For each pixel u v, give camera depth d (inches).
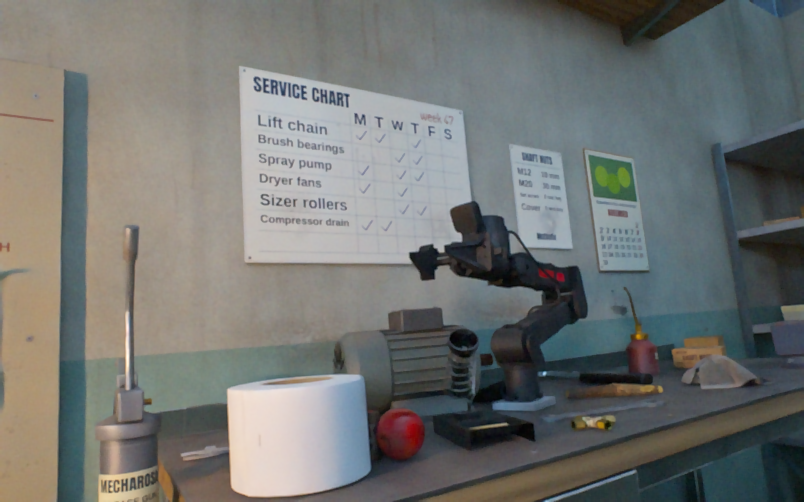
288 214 42.97
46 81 34.10
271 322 41.16
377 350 34.87
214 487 22.08
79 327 34.28
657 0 68.60
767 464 76.03
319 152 45.37
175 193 38.82
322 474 20.13
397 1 53.19
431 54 54.49
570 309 44.31
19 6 35.32
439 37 55.48
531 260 38.80
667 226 72.88
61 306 33.93
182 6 41.28
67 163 35.37
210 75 41.63
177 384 36.88
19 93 33.20
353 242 45.76
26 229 32.27
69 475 32.75
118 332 35.43
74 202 35.24
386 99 50.07
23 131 32.99
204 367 38.01
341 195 45.85
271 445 20.00
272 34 45.11
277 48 45.15
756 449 76.30
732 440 32.28
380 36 51.31
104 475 21.45
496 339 36.92
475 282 52.74
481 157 55.91
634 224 68.25
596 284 62.68
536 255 57.98
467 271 33.37
